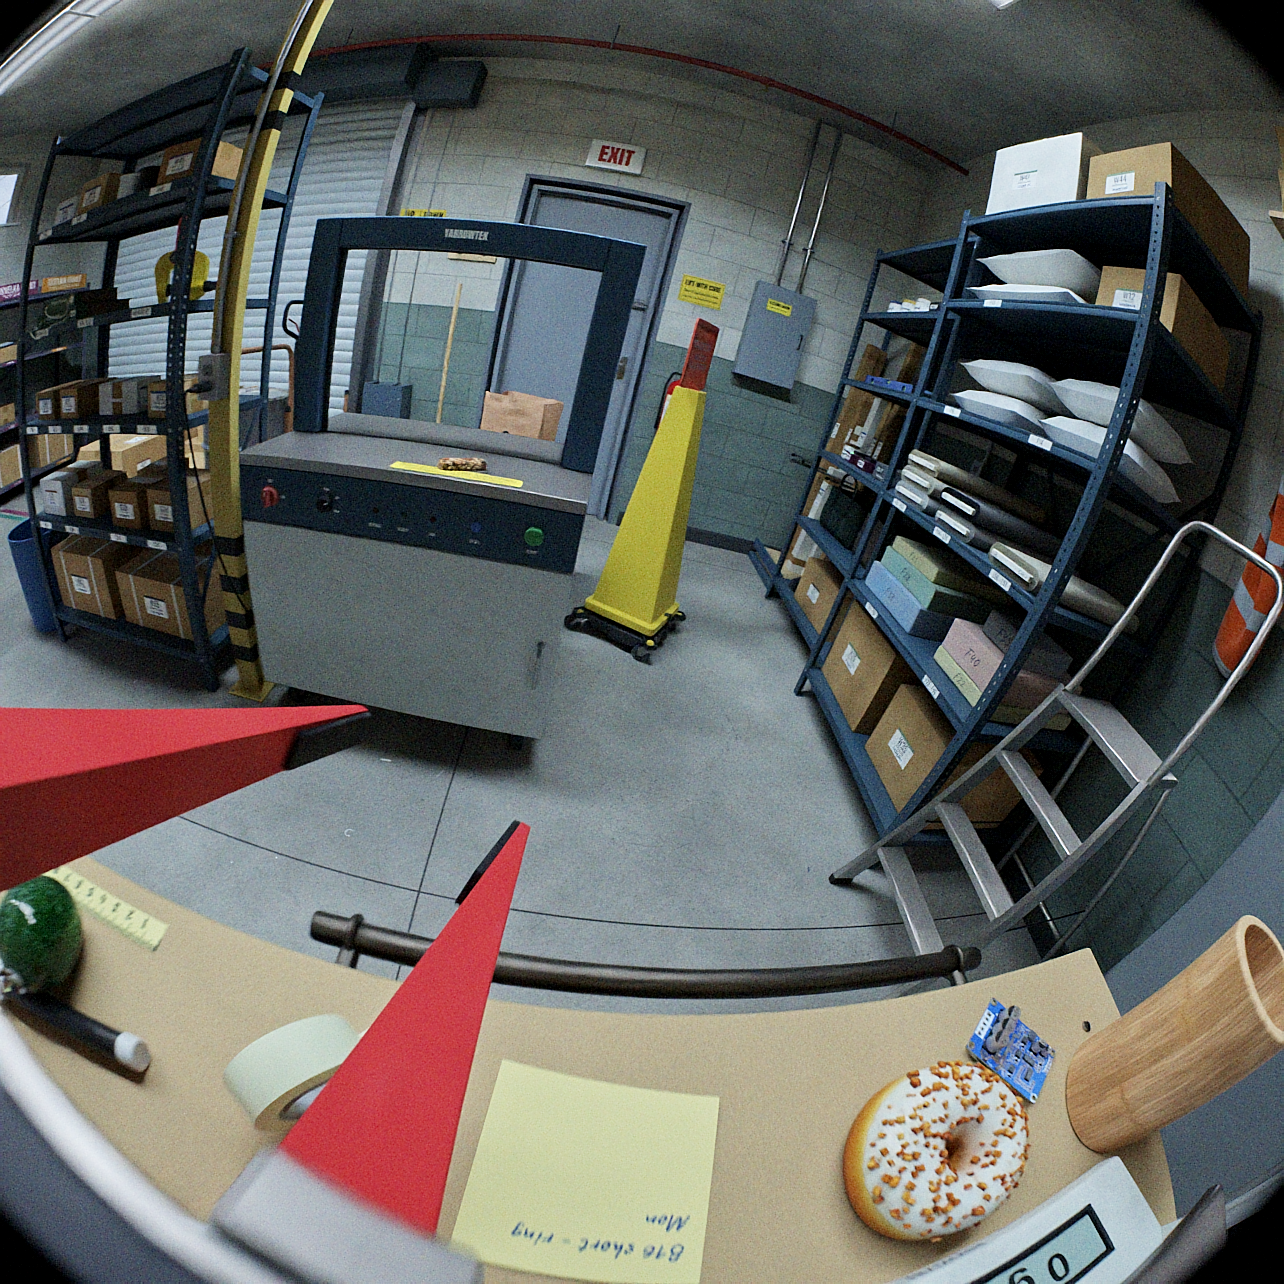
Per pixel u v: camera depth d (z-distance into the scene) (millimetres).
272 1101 86
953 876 1407
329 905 956
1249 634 616
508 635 1259
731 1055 179
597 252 1019
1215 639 761
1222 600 779
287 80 536
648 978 248
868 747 1667
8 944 72
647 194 2332
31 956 79
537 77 1858
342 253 983
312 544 1116
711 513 3398
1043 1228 62
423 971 61
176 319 790
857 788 1713
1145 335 598
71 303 706
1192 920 597
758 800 1576
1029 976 219
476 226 967
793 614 2549
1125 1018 145
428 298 2613
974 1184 92
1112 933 904
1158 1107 80
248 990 147
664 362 2887
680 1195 120
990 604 1508
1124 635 1044
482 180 2236
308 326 1055
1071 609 1042
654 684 1994
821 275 2571
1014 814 1466
